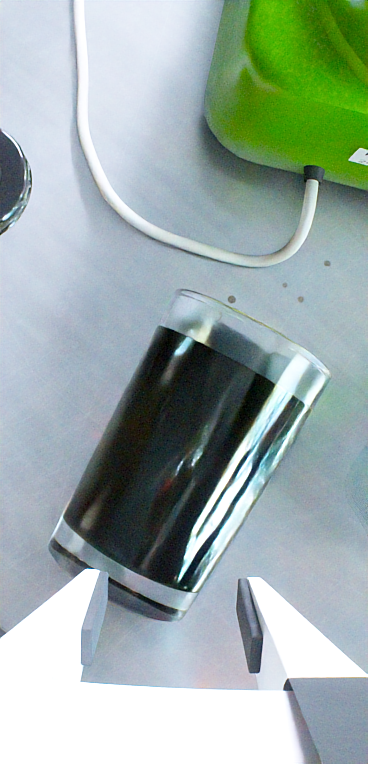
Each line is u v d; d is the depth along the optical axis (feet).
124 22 1.103
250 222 1.100
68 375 1.081
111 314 1.086
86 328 1.084
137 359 1.086
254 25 0.824
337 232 1.106
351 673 0.320
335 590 1.088
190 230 1.096
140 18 1.104
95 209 1.090
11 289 1.081
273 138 0.938
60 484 1.075
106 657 1.069
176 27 1.106
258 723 0.166
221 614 1.079
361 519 1.093
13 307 1.080
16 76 1.092
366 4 0.728
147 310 1.089
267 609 0.429
